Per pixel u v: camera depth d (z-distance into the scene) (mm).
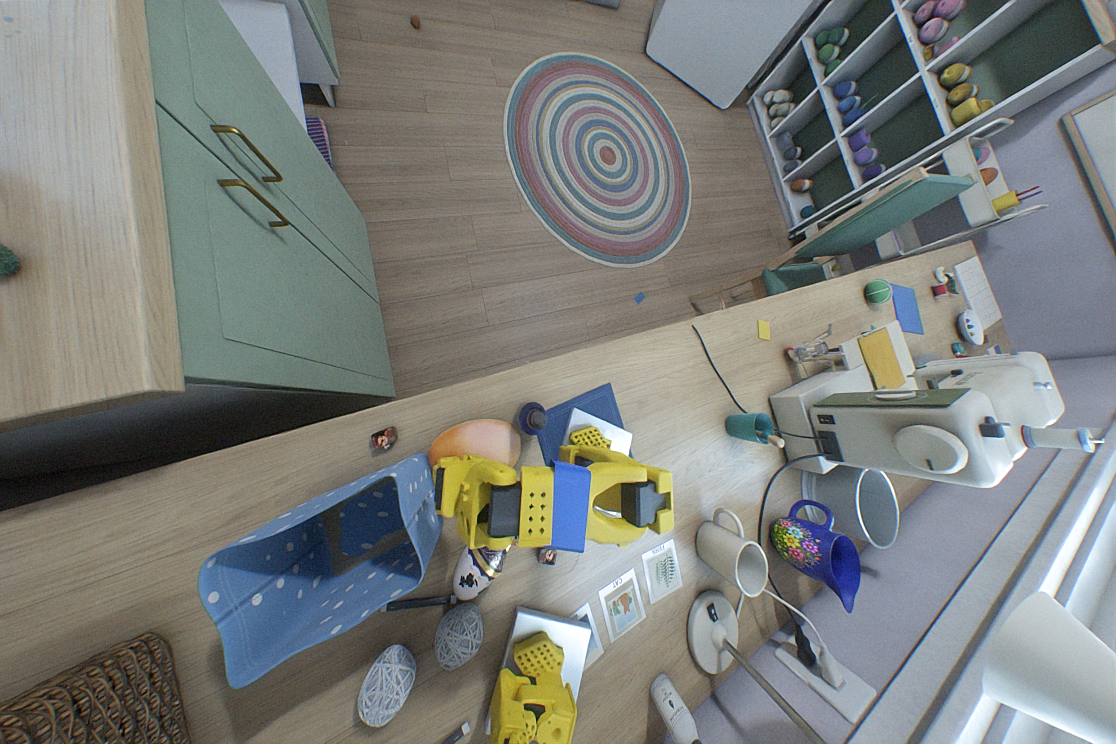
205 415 455
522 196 1378
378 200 1159
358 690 348
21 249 245
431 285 1170
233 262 393
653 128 1746
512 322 1255
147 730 286
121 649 273
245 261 415
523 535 195
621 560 481
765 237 1930
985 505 689
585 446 343
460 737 368
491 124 1389
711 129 1937
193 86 388
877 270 908
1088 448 366
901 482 764
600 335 1388
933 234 1591
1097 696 196
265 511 347
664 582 498
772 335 696
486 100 1402
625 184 1596
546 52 1578
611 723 433
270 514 348
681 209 1707
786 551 541
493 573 357
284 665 331
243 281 404
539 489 203
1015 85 1276
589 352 527
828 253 1093
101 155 272
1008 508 662
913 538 664
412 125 1258
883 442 471
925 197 830
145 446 530
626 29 1827
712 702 484
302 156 654
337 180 840
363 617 256
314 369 531
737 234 1842
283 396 491
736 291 1685
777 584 576
